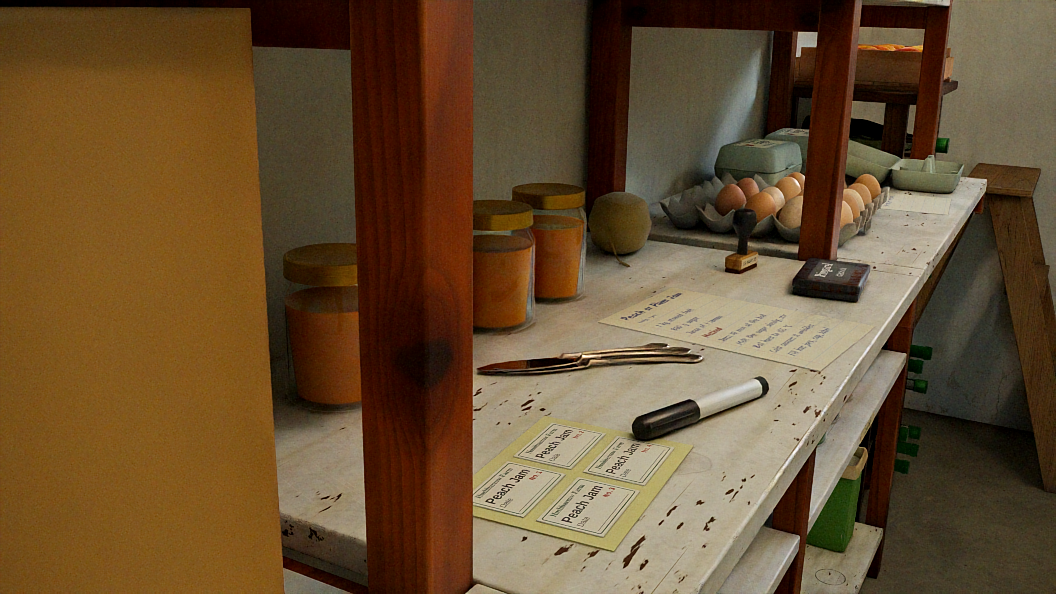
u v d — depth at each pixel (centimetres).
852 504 189.8
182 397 34.6
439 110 40.7
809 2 108.1
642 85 139.8
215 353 35.8
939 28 174.3
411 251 41.7
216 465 36.6
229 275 35.9
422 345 42.6
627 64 122.8
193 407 35.1
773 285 104.1
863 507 234.6
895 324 97.1
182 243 33.6
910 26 176.8
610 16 119.6
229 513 37.7
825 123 110.1
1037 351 236.3
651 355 81.1
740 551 55.4
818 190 112.2
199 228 34.2
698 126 162.5
